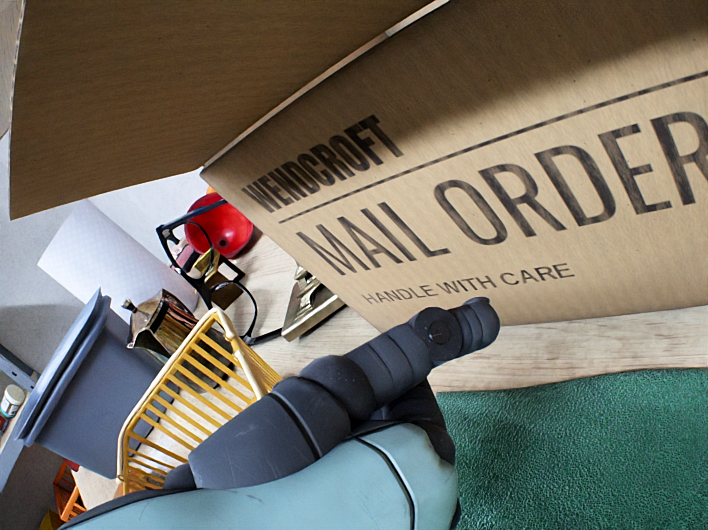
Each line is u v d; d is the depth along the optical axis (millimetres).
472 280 231
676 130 117
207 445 103
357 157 194
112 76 102
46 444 461
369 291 285
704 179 124
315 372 121
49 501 1566
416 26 133
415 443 110
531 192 168
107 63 94
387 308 293
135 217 1347
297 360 390
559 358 216
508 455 200
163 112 144
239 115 181
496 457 204
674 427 148
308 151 203
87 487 579
